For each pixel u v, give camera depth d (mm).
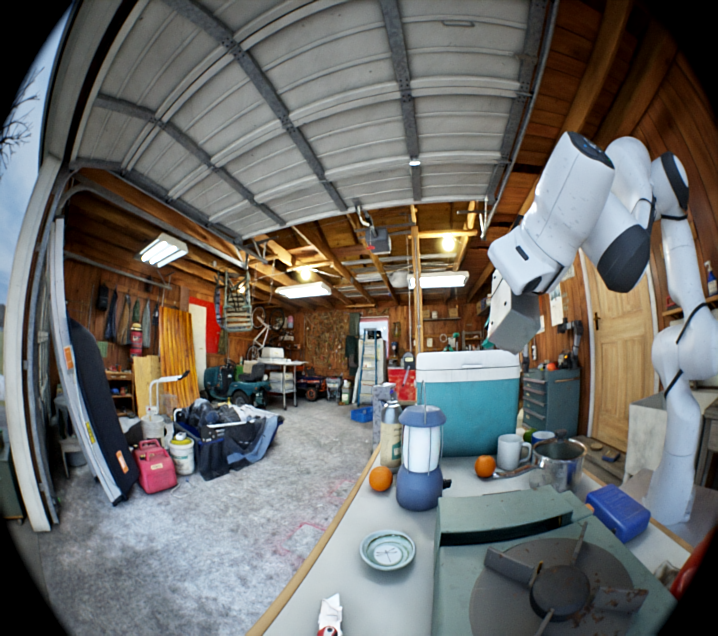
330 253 3883
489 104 871
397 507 448
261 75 735
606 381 1246
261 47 610
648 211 130
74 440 728
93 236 1980
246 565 899
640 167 136
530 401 2203
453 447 697
